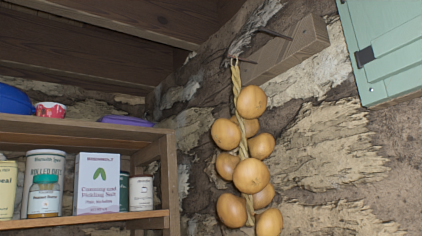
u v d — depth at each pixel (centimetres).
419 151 49.8
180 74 128.8
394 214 52.3
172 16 112.6
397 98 49.2
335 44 64.8
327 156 62.0
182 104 123.5
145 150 125.5
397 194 52.7
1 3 118.7
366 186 56.5
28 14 124.7
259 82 79.5
